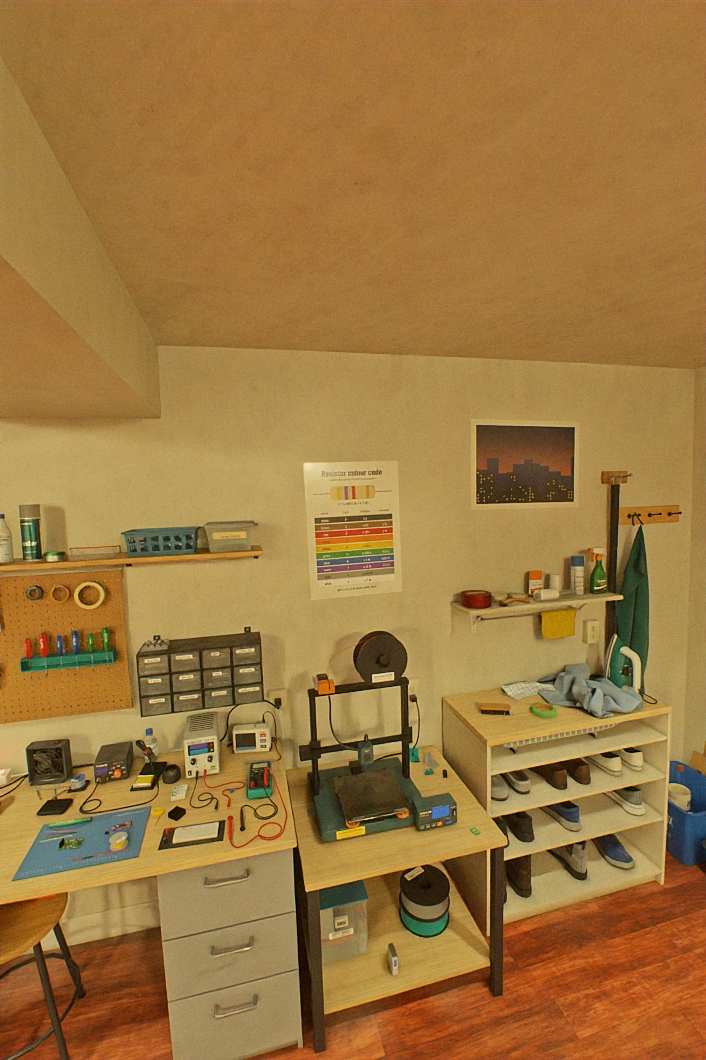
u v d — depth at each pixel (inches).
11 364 40.55
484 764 70.05
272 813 58.29
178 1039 52.84
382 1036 58.53
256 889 53.76
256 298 54.11
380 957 64.47
